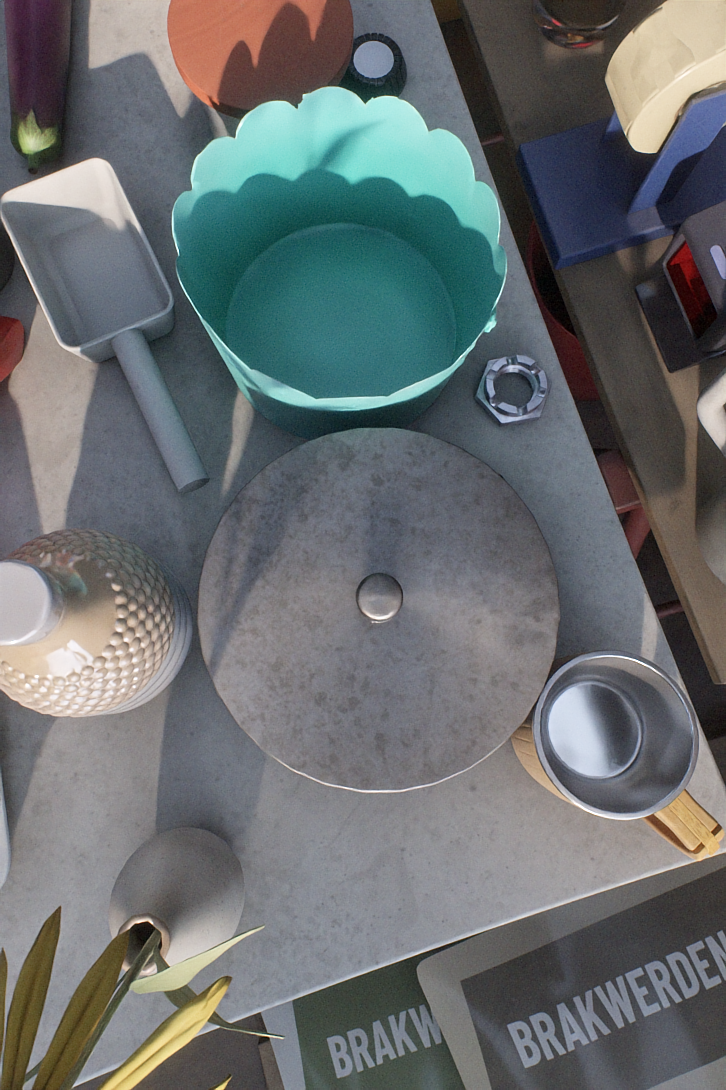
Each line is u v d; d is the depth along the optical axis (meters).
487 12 0.819
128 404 0.615
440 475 0.501
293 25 0.573
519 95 0.803
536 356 0.626
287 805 0.563
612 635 0.587
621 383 0.751
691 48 0.601
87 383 0.617
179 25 0.572
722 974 0.973
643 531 0.839
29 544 0.472
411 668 0.478
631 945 0.986
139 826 0.560
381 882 0.555
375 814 0.563
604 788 0.517
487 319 0.508
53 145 0.619
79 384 0.617
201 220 0.546
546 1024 0.957
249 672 0.477
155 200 0.645
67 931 0.548
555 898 0.555
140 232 0.592
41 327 0.625
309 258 0.636
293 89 0.564
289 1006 1.081
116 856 0.556
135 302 0.626
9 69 0.625
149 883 0.460
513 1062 0.953
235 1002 0.541
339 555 0.490
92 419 0.612
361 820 0.562
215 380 0.619
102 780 0.565
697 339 0.703
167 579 0.510
